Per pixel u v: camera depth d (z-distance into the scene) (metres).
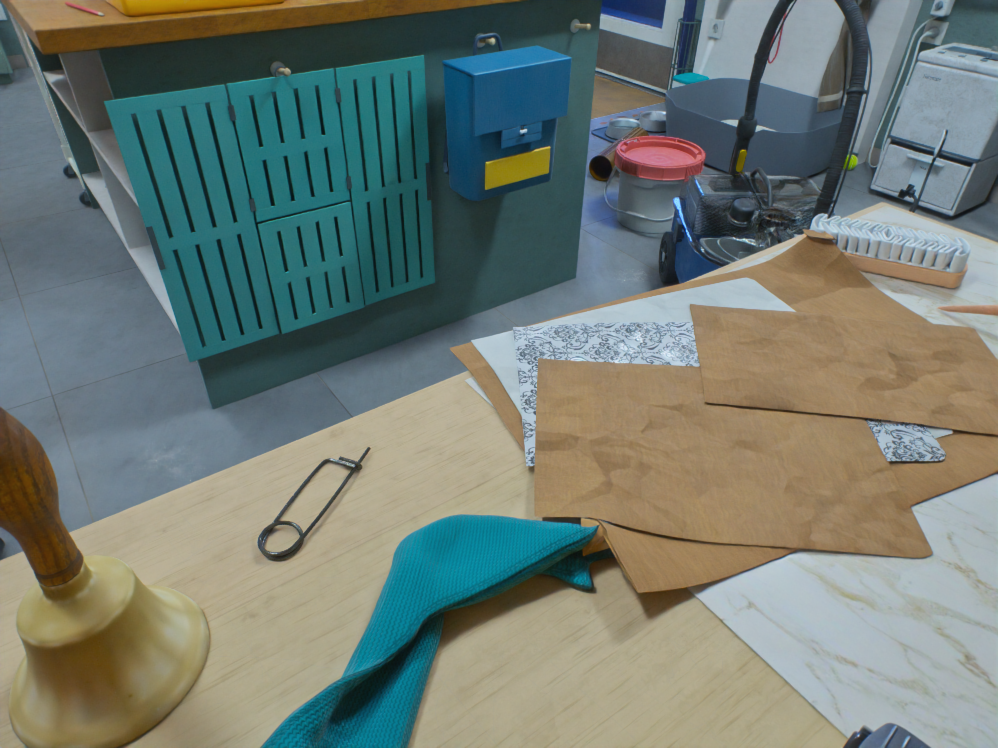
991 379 0.504
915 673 0.330
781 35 3.224
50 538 0.269
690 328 0.552
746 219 1.871
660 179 2.463
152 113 1.357
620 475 0.421
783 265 0.633
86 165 2.648
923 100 2.646
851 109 1.552
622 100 3.969
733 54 3.480
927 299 0.597
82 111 1.932
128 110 1.332
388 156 1.694
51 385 1.867
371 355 1.989
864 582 0.369
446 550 0.362
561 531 0.366
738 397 0.479
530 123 1.688
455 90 1.614
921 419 0.465
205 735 0.304
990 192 2.857
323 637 0.341
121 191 2.087
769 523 0.396
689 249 2.044
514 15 1.723
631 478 0.419
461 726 0.308
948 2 2.687
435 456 0.441
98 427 1.737
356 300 1.847
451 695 0.319
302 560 0.377
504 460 0.439
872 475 0.425
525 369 0.507
